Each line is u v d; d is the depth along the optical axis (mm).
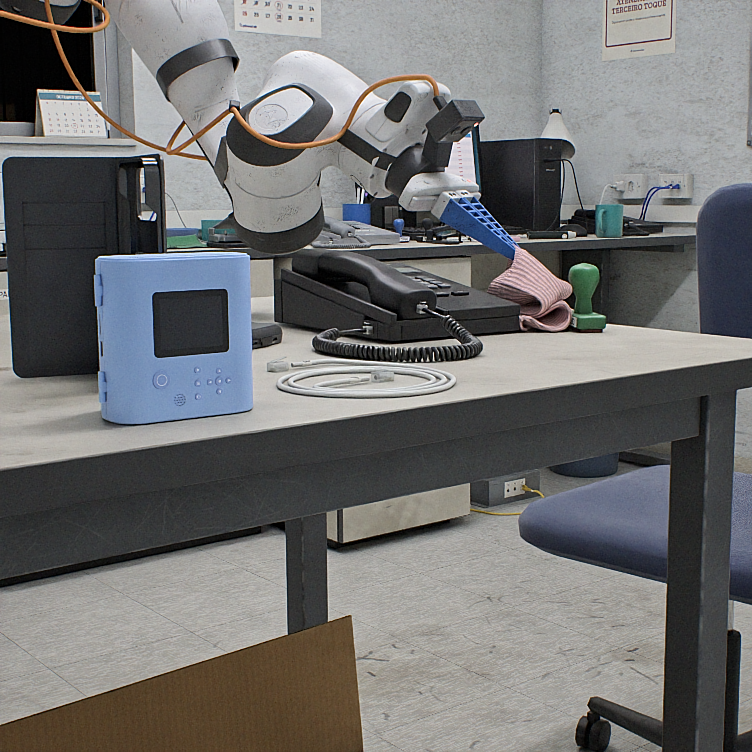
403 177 1222
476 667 2243
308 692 1254
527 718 2024
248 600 2621
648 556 1441
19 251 865
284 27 3508
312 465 778
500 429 798
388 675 2209
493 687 2152
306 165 1229
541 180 3647
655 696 2109
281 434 690
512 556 2924
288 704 1237
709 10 3611
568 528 1529
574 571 2805
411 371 878
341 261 1140
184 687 1152
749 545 1421
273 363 947
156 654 2317
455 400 773
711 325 1854
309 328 1190
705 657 1057
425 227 3205
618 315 4006
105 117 1386
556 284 1168
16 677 2212
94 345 892
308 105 1223
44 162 863
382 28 3726
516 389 814
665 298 3847
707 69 3637
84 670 2242
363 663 2266
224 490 739
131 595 2659
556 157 3673
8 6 1379
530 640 2376
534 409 816
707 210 1811
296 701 1244
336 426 713
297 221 1284
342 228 2982
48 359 882
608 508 1596
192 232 3168
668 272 3827
